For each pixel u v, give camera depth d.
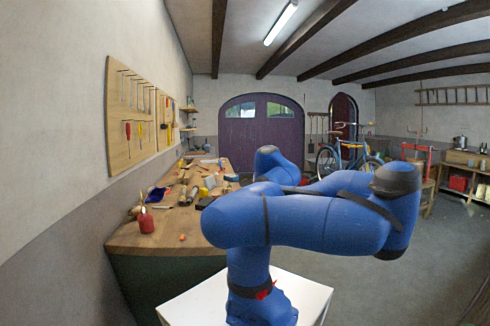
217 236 0.361
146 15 1.249
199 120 5.167
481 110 2.326
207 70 4.734
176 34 2.538
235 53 3.578
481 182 2.388
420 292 1.092
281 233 0.358
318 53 3.427
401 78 4.108
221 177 1.928
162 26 1.756
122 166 0.998
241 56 3.764
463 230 1.710
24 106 0.327
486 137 2.260
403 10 1.489
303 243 0.342
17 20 0.211
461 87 2.743
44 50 0.367
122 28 0.901
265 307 0.430
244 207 0.384
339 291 1.396
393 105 5.147
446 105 3.303
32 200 0.355
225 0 1.578
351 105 5.932
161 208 1.165
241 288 0.446
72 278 0.451
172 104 2.301
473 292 0.733
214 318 0.467
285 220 0.358
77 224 0.563
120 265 0.753
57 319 0.292
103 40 0.727
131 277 0.769
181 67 3.190
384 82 4.748
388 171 0.326
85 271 0.539
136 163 1.216
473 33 1.207
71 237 0.511
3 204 0.240
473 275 0.919
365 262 1.721
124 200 1.024
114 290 0.709
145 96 1.394
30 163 0.361
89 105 0.690
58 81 0.470
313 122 5.662
